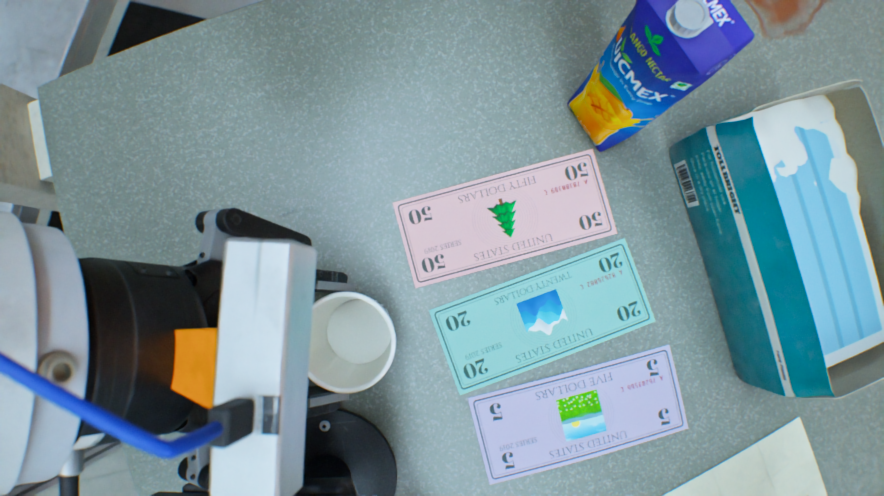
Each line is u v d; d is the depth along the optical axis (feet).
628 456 1.144
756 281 0.968
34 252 0.461
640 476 1.142
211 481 0.497
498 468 1.141
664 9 0.659
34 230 0.495
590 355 1.155
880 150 0.880
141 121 1.181
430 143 1.179
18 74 1.843
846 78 1.190
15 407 0.394
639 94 0.828
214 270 0.728
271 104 1.183
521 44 1.190
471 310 1.158
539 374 1.153
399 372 1.153
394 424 1.147
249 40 1.190
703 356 1.155
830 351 0.975
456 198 1.170
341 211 1.171
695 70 0.660
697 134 1.029
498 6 1.195
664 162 1.177
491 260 1.162
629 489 1.140
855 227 0.987
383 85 1.185
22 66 1.844
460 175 1.175
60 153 1.177
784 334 0.929
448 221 1.167
